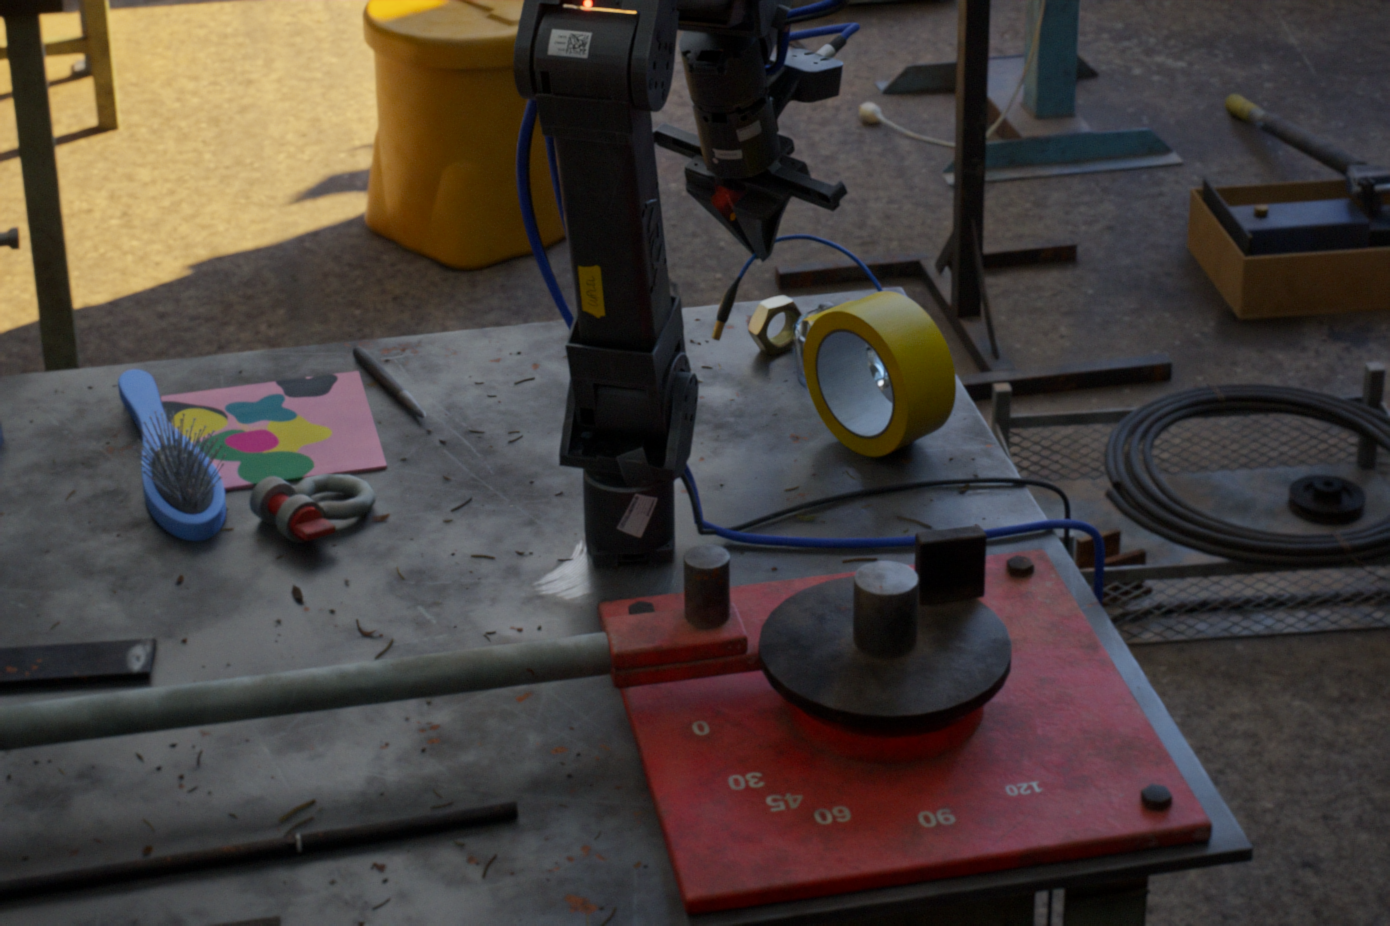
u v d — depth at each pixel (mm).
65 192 4533
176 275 4214
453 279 4190
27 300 4131
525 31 1559
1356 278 4032
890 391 1943
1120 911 1501
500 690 1586
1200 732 3027
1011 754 1501
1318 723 3042
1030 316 4047
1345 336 3973
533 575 1708
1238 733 3025
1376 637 3208
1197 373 3865
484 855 1439
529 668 1522
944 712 1469
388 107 4209
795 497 1799
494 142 4165
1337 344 3949
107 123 4794
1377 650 3182
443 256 4216
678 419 1695
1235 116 4818
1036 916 2727
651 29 1541
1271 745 3003
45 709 1474
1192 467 3604
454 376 1972
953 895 1408
